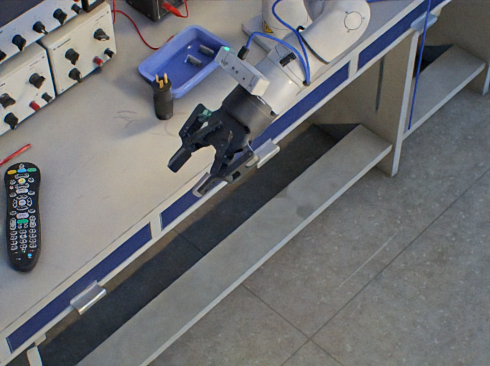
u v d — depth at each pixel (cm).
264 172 289.3
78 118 204.5
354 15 161.6
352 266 271.6
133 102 206.7
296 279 269.5
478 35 291.1
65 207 192.4
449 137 295.6
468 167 289.5
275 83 163.5
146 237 199.8
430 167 289.6
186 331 261.3
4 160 197.9
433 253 273.6
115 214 191.3
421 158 291.5
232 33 217.1
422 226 278.5
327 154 277.2
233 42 215.6
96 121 204.0
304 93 209.5
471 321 262.0
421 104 286.7
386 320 262.4
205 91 208.1
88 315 264.2
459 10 290.6
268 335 260.4
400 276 269.7
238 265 257.8
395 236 276.7
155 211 192.9
